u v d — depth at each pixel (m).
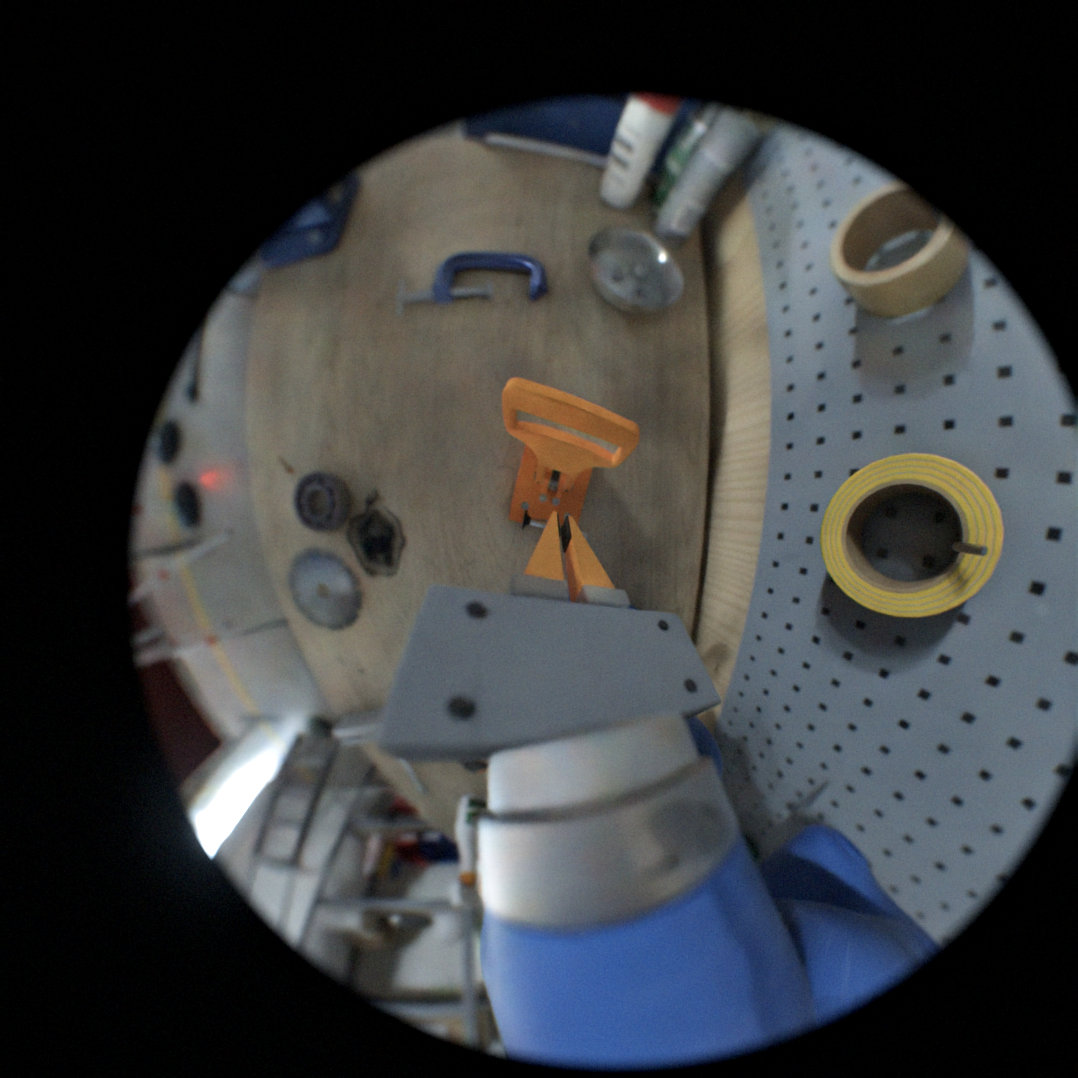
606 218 0.164
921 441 0.100
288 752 0.669
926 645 0.113
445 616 0.064
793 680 0.240
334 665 0.226
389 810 0.995
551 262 0.178
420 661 0.051
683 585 0.405
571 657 0.076
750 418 0.276
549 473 0.239
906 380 0.094
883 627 0.147
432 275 0.138
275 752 0.716
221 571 0.454
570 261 0.184
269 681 0.672
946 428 0.081
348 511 0.193
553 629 0.081
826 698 0.198
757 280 0.185
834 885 0.071
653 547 0.360
